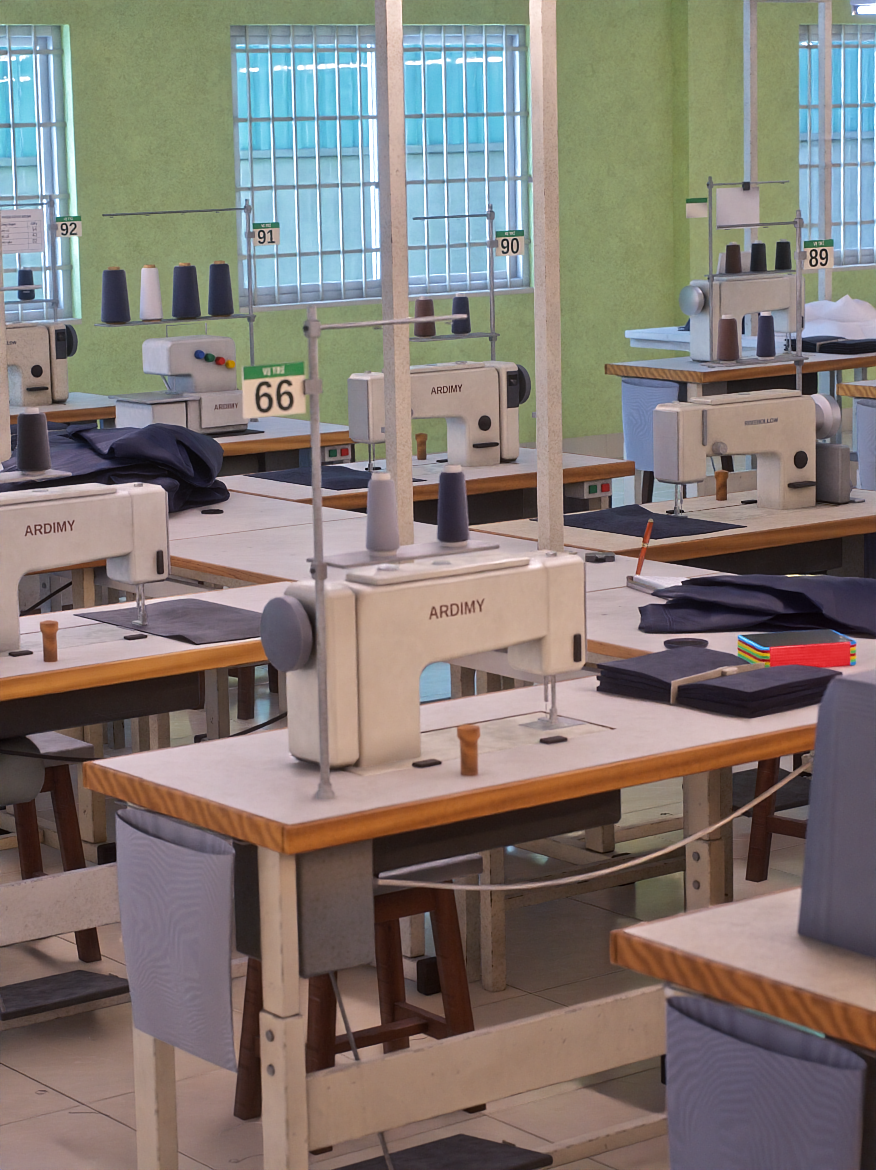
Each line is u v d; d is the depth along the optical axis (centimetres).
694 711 469.5
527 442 1412.1
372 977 588.5
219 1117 508.5
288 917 409.4
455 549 419.9
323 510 715.1
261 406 401.8
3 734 531.4
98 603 805.9
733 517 687.7
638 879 596.7
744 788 706.9
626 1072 527.5
